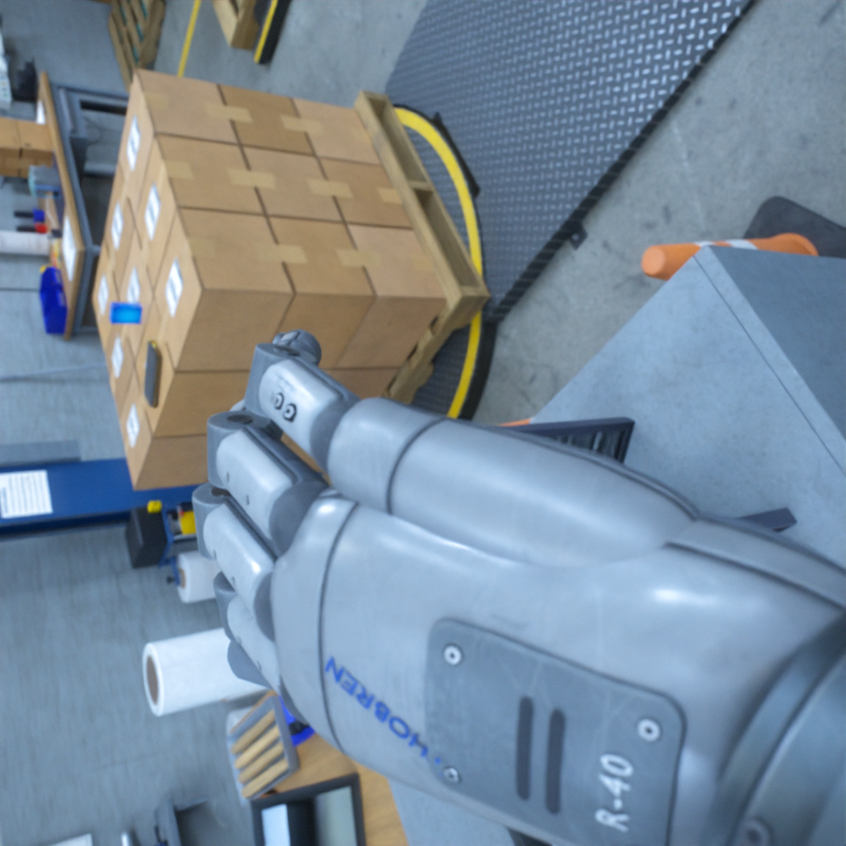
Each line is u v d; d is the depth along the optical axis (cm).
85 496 357.1
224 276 208.2
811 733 8.6
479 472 12.1
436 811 110.8
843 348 67.8
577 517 11.4
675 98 190.9
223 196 226.7
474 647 11.7
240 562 16.6
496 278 243.9
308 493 14.7
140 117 241.7
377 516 13.2
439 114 264.0
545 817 12.0
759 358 64.1
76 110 461.4
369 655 13.1
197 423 256.5
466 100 251.7
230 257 213.3
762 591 10.2
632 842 11.2
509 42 234.6
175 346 225.7
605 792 11.0
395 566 12.7
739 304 65.4
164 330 234.1
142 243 249.4
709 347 68.1
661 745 10.3
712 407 68.2
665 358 72.1
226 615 19.6
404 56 279.7
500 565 11.9
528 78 228.5
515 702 11.5
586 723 10.8
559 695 11.0
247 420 18.2
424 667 12.4
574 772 11.2
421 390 283.3
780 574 10.4
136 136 246.9
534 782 11.7
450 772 12.7
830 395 61.8
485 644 11.6
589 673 10.7
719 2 177.8
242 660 20.6
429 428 12.9
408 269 245.3
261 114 258.6
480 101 246.1
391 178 269.4
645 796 10.7
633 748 10.5
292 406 14.8
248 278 211.8
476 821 102.6
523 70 230.1
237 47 391.3
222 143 241.6
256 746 211.2
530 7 227.0
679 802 10.5
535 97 226.4
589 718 10.8
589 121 210.1
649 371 73.8
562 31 217.1
